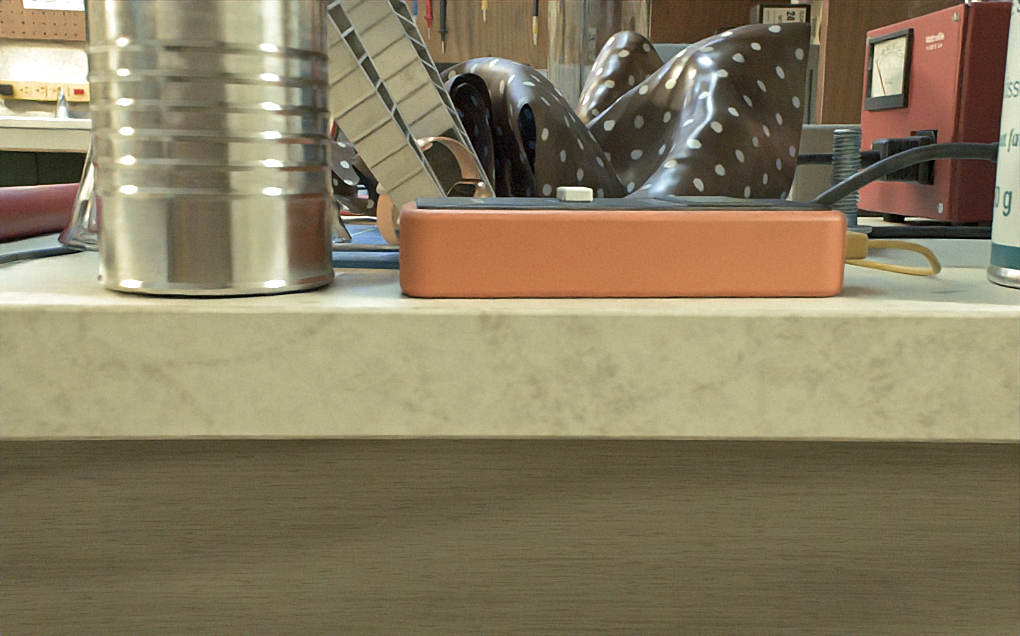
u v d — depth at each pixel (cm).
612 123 53.6
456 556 33.7
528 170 48.8
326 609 33.9
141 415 29.7
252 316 29.4
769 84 50.9
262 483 33.2
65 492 33.1
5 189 48.0
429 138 41.0
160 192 30.1
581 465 33.5
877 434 30.4
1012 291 34.4
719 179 46.1
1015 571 34.3
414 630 34.0
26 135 193.1
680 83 51.6
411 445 33.2
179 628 33.8
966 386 30.2
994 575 34.3
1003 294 33.6
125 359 29.5
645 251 31.5
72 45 299.2
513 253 31.2
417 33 44.6
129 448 33.0
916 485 33.8
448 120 43.3
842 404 30.2
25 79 300.1
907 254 46.6
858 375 30.1
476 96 48.7
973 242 53.1
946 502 33.9
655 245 31.5
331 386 29.7
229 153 30.2
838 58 102.1
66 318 29.3
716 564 34.0
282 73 30.7
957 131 57.6
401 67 43.5
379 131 38.4
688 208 32.0
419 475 33.4
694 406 30.1
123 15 29.8
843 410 30.2
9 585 33.5
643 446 33.4
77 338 29.4
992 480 33.9
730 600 34.2
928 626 34.5
